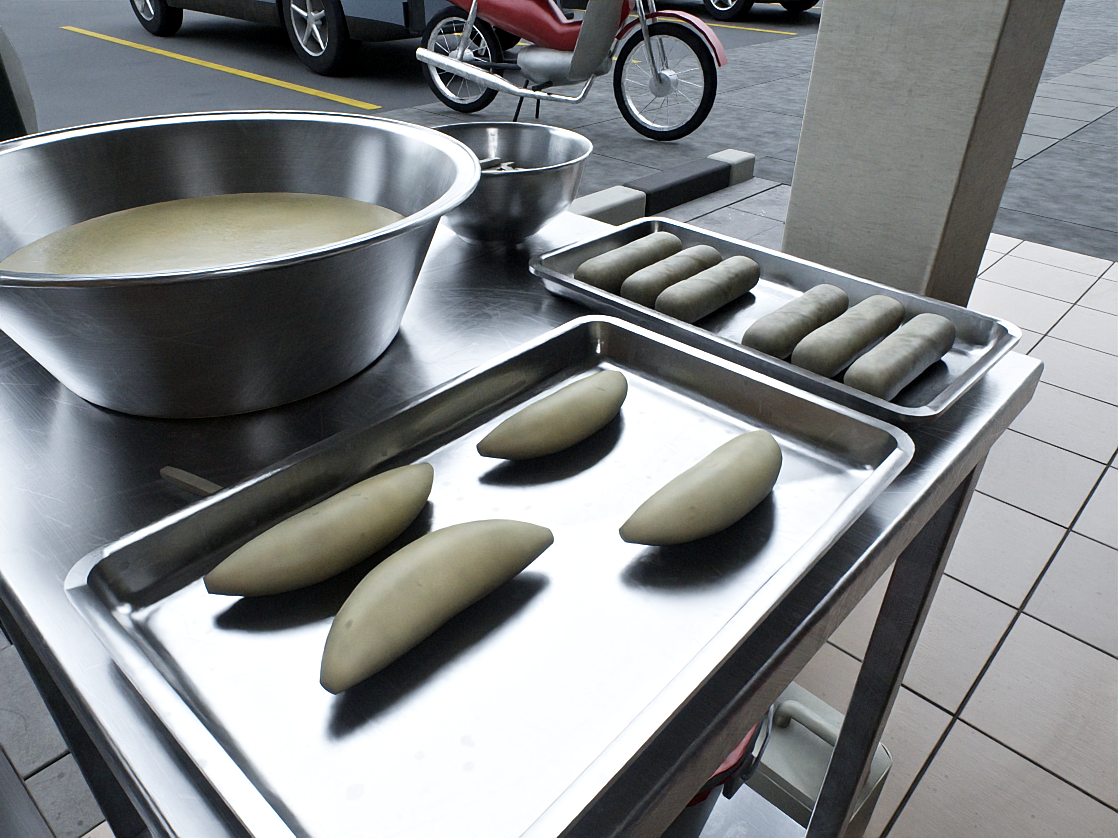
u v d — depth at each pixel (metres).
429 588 0.276
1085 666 1.286
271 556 0.289
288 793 0.237
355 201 0.545
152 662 0.271
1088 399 1.995
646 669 0.278
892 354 0.423
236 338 0.365
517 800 0.236
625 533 0.316
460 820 0.231
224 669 0.275
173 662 0.277
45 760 1.124
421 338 0.490
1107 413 1.940
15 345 0.476
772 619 0.300
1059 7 1.574
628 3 3.852
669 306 0.491
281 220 0.514
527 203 0.574
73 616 0.296
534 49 4.171
